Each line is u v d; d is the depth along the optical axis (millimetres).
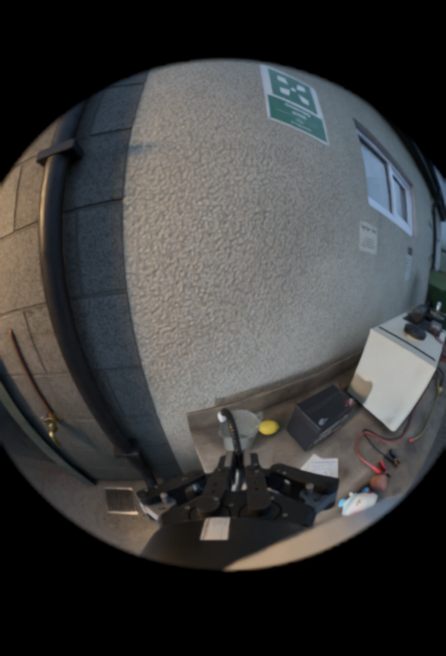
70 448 530
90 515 394
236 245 506
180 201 412
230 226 480
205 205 437
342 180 539
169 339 535
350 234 645
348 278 725
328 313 745
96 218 348
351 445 474
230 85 265
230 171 418
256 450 532
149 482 656
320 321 741
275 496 71
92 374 437
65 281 331
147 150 322
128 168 328
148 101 236
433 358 350
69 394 464
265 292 592
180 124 312
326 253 629
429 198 1087
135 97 210
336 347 869
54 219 253
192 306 525
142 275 448
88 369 416
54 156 174
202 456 511
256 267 551
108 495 594
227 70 218
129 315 466
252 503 61
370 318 936
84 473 620
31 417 412
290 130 400
